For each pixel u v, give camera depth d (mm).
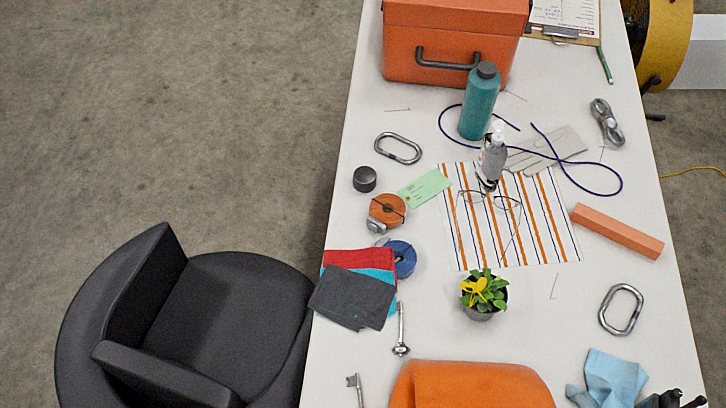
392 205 1296
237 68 2864
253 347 1640
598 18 1680
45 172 2506
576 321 1173
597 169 1385
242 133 2635
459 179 1365
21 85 2790
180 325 1676
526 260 1248
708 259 2296
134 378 1321
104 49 2932
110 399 1339
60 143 2595
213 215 2392
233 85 2800
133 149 2579
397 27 1383
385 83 1537
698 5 3157
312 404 1079
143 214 2392
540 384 1005
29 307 2163
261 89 2787
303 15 3087
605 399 1080
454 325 1166
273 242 2324
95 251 2295
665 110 2731
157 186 2470
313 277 2240
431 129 1450
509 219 1305
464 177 1368
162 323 1683
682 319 1177
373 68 1568
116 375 1353
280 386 1358
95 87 2786
